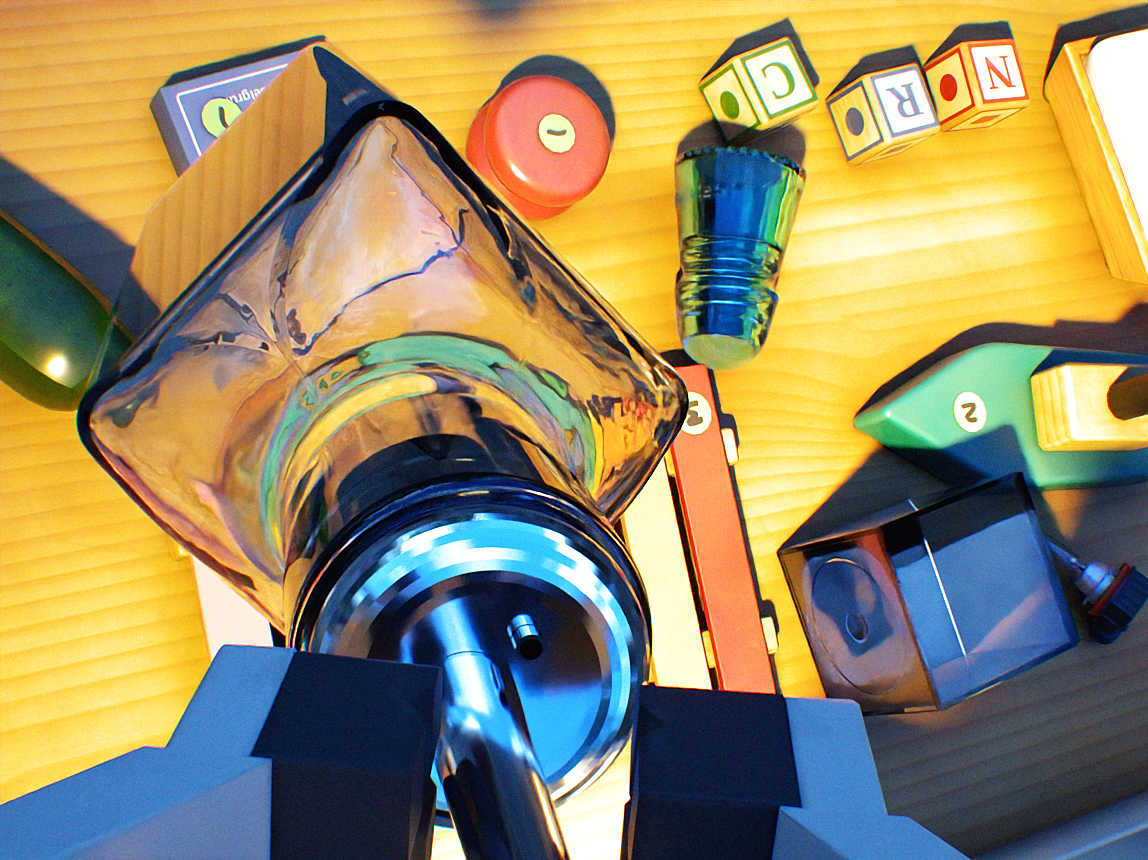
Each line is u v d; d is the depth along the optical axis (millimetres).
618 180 737
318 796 99
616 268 729
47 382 570
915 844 94
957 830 754
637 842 99
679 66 761
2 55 631
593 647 131
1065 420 755
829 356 768
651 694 110
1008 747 774
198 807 93
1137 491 834
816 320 769
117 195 641
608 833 682
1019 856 732
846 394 769
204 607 607
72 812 89
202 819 93
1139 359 812
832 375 767
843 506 758
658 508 693
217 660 109
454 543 128
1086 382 758
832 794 99
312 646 130
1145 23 896
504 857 102
